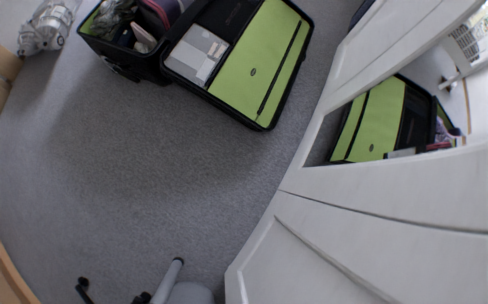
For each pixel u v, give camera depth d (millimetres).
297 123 798
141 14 682
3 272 458
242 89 689
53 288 596
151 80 786
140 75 776
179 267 609
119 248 685
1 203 676
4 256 510
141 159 763
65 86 828
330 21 923
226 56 671
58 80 837
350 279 165
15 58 776
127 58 632
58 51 879
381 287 109
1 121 789
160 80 740
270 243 468
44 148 762
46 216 692
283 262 347
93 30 652
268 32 735
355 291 142
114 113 799
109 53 673
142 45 665
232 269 569
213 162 764
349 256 189
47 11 648
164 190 741
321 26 911
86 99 813
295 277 274
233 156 770
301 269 276
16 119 792
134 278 658
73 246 671
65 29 761
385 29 358
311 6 943
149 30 798
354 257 179
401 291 82
